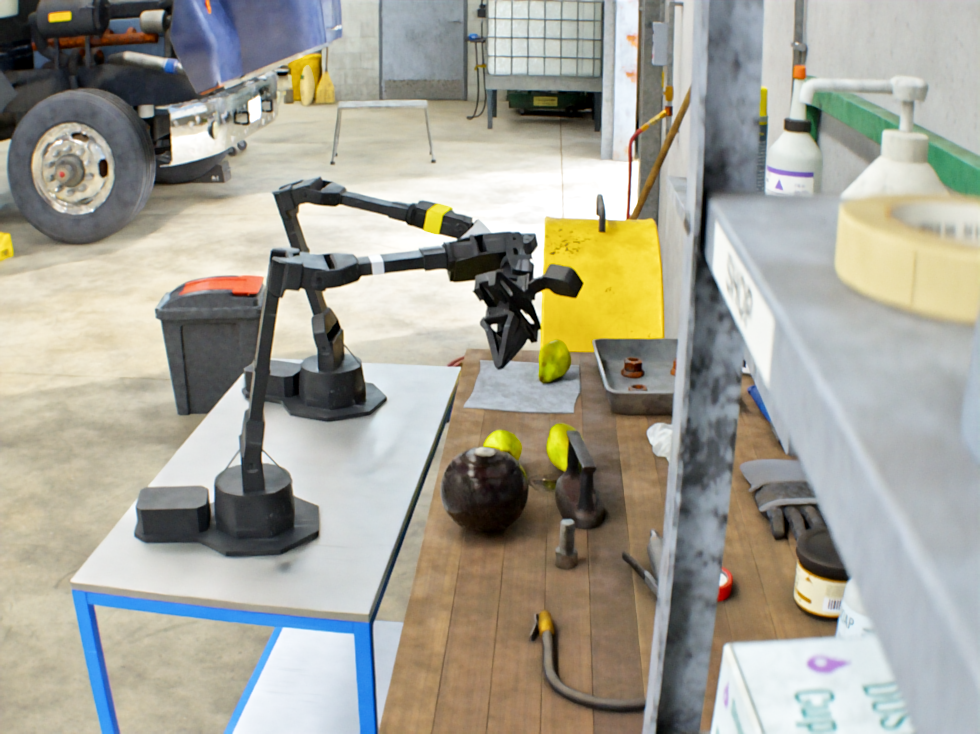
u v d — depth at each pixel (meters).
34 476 3.815
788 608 1.435
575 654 1.347
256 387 1.699
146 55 7.186
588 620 1.420
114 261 6.617
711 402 0.613
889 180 1.047
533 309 1.687
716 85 0.556
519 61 11.381
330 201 2.127
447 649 1.358
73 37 7.394
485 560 1.567
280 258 1.633
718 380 0.609
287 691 2.307
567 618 1.425
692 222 0.553
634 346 2.321
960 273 0.359
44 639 2.857
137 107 7.623
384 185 8.744
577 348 2.748
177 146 6.705
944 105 1.411
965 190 1.223
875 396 0.299
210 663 2.807
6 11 6.779
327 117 12.550
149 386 4.667
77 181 6.787
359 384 2.266
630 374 2.233
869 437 0.272
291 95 13.825
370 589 1.616
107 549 1.699
